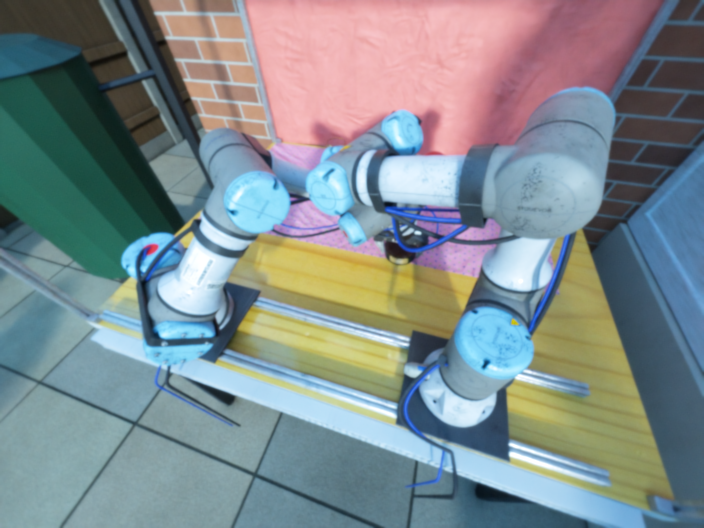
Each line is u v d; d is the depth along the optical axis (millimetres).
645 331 893
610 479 421
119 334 609
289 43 918
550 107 253
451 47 799
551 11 690
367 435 471
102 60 2390
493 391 367
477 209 235
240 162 322
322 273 705
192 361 564
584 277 676
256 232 341
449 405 424
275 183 322
